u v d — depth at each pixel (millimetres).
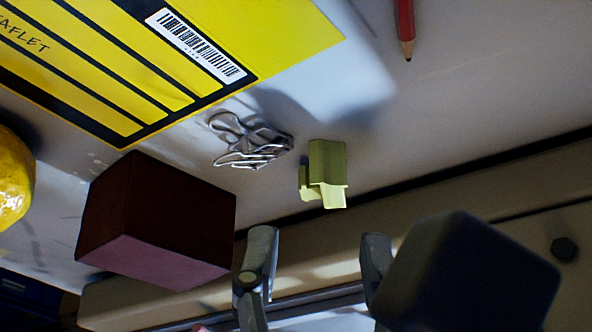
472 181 331
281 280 381
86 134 314
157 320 447
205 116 302
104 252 318
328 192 313
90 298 462
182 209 335
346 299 391
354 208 366
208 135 316
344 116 303
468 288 101
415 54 265
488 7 242
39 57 263
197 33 252
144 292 432
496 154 335
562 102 295
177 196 336
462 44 260
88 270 473
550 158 312
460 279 101
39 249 438
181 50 260
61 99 288
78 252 327
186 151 329
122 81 278
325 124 309
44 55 262
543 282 103
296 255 373
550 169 309
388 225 347
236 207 385
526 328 101
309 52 262
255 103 294
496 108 299
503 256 103
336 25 249
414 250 112
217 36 253
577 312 270
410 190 351
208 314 436
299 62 268
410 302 100
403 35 245
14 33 251
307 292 397
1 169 277
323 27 250
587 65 272
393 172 350
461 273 101
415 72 275
